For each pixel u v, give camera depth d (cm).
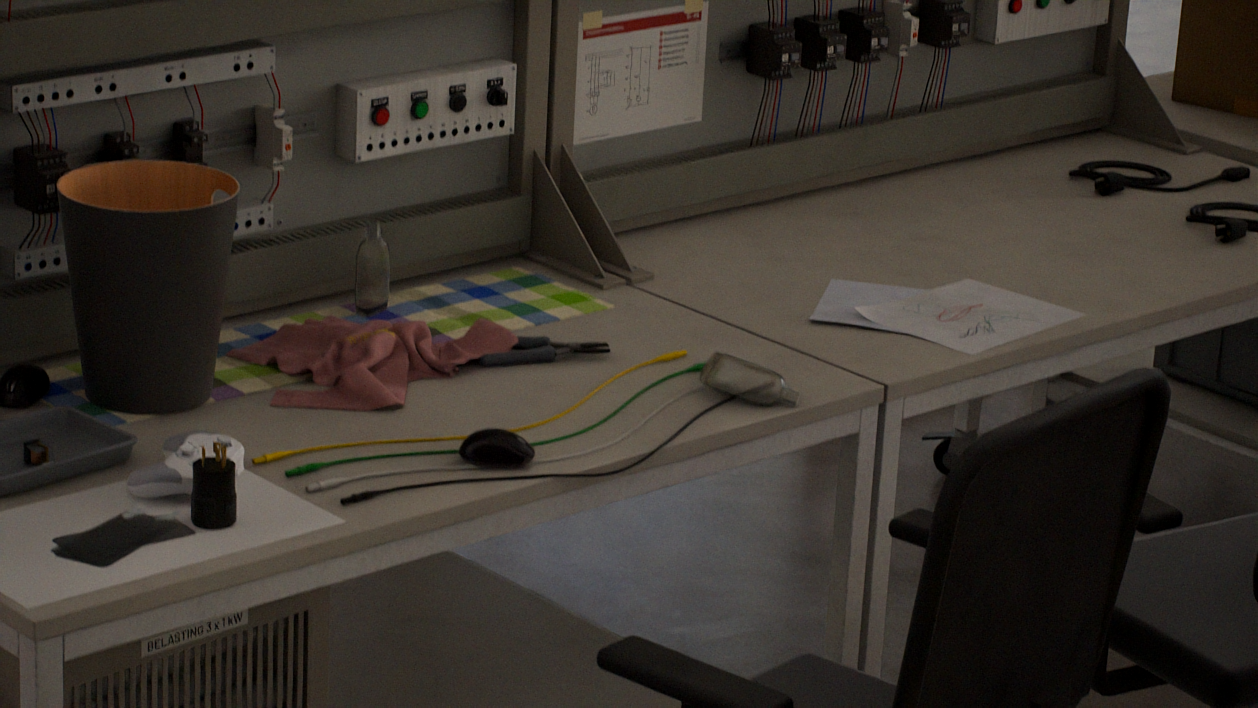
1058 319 464.5
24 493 383.2
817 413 426.5
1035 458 354.2
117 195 417.4
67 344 429.3
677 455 410.4
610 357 439.6
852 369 439.8
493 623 483.6
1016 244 498.6
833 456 618.6
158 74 426.1
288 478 391.9
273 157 441.4
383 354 427.1
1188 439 582.0
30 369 412.0
